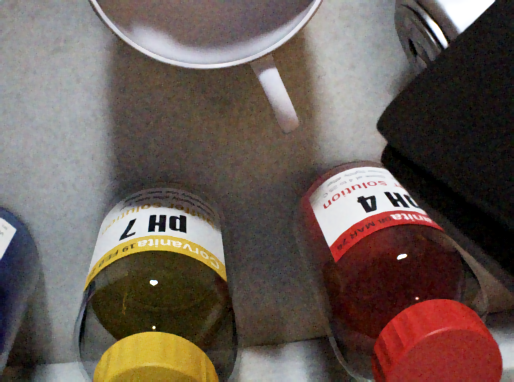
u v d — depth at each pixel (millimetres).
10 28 292
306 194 319
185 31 282
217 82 309
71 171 317
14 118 306
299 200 325
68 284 336
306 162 325
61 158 315
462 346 206
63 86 304
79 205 323
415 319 213
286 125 249
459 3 233
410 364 206
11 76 300
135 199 297
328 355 342
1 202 319
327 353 344
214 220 298
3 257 282
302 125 319
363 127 322
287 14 270
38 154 313
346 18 304
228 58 263
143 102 309
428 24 241
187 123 314
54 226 326
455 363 208
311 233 292
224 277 254
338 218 275
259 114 316
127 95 308
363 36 307
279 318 352
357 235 255
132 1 275
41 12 291
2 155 312
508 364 318
